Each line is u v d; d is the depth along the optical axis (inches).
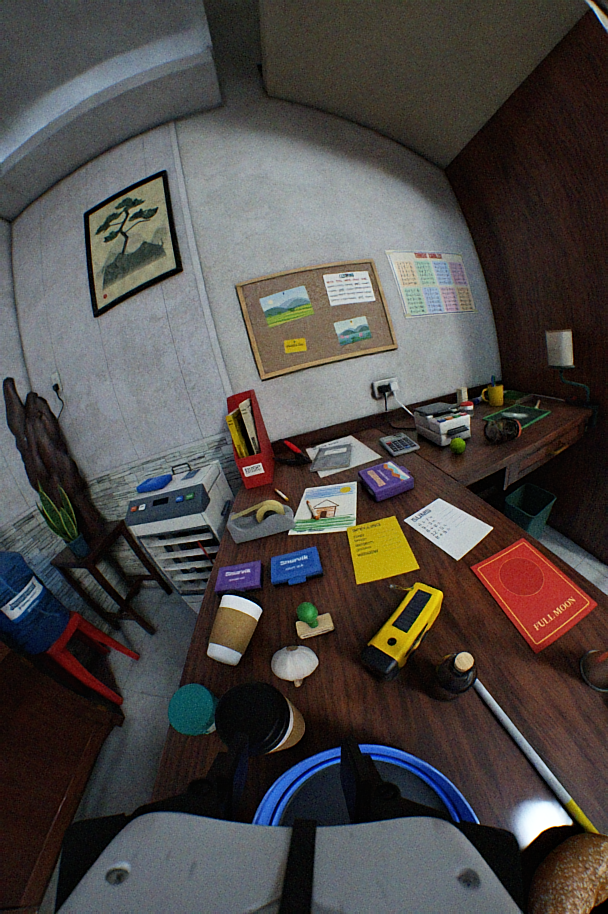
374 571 12.94
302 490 26.14
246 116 19.36
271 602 12.45
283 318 34.55
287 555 15.63
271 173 25.63
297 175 26.21
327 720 5.16
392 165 25.80
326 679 7.08
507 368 38.64
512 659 4.81
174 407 36.76
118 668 23.82
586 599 4.80
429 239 31.75
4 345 22.71
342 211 29.47
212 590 14.06
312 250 31.71
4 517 19.91
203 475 31.26
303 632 9.35
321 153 24.51
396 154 24.70
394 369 38.95
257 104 18.17
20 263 21.00
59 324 28.32
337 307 34.75
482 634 6.57
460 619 7.83
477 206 25.28
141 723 14.84
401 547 14.13
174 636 33.24
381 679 6.46
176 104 13.81
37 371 29.94
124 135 15.51
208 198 26.17
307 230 30.41
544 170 10.53
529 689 3.38
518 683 3.82
